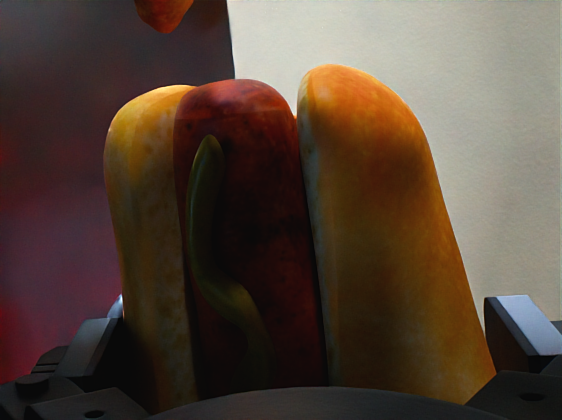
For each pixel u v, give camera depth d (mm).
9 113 415
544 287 307
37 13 402
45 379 175
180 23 367
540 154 304
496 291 314
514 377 147
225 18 356
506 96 307
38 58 404
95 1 386
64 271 407
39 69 404
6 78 414
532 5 301
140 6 348
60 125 401
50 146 405
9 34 411
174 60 369
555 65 299
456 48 314
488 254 315
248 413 84
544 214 305
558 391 141
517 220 309
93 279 399
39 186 410
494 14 307
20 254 419
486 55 309
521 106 305
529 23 302
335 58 335
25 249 417
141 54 377
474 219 316
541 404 137
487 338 208
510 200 310
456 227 319
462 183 317
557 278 305
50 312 413
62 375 184
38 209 411
